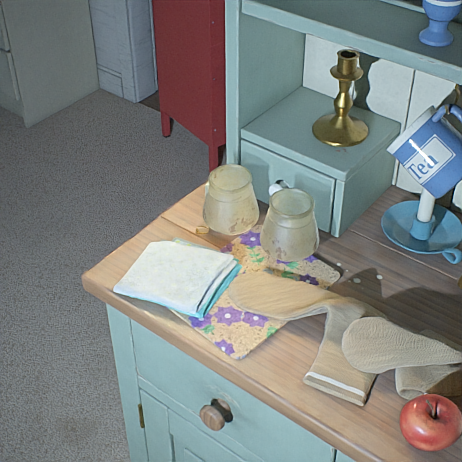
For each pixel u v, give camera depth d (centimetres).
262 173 116.4
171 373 109.8
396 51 90.3
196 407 110.3
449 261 108.3
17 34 276.5
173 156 284.0
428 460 84.2
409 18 96.3
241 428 104.9
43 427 191.2
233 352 95.8
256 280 104.7
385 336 93.2
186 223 116.3
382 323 94.7
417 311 101.8
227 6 102.9
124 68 306.3
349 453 87.0
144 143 290.8
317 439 93.8
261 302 101.4
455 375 91.4
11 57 279.0
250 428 103.3
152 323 101.2
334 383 91.4
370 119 116.7
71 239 247.3
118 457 184.5
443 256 110.3
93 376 203.7
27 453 185.4
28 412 194.7
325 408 89.7
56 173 275.8
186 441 118.7
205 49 243.1
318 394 91.2
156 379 114.0
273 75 116.5
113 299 104.8
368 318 95.9
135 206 260.7
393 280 106.4
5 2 266.7
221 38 241.3
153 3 259.0
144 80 312.3
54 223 253.7
